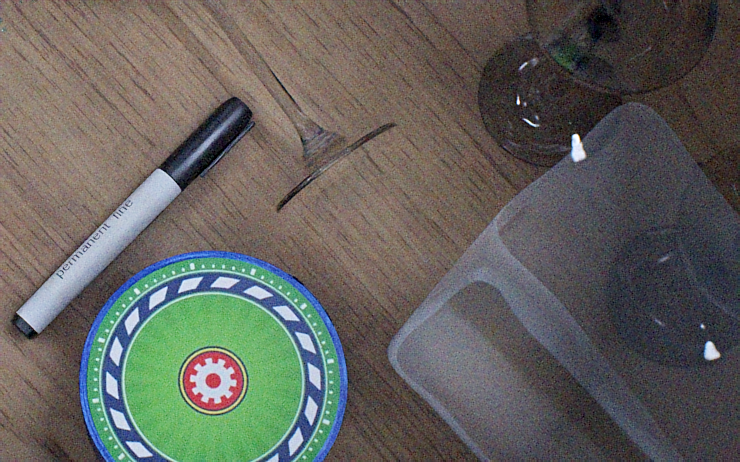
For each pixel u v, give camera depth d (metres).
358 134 0.888
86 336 0.868
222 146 0.876
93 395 0.813
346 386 0.813
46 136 0.889
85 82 0.895
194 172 0.873
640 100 0.890
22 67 0.897
